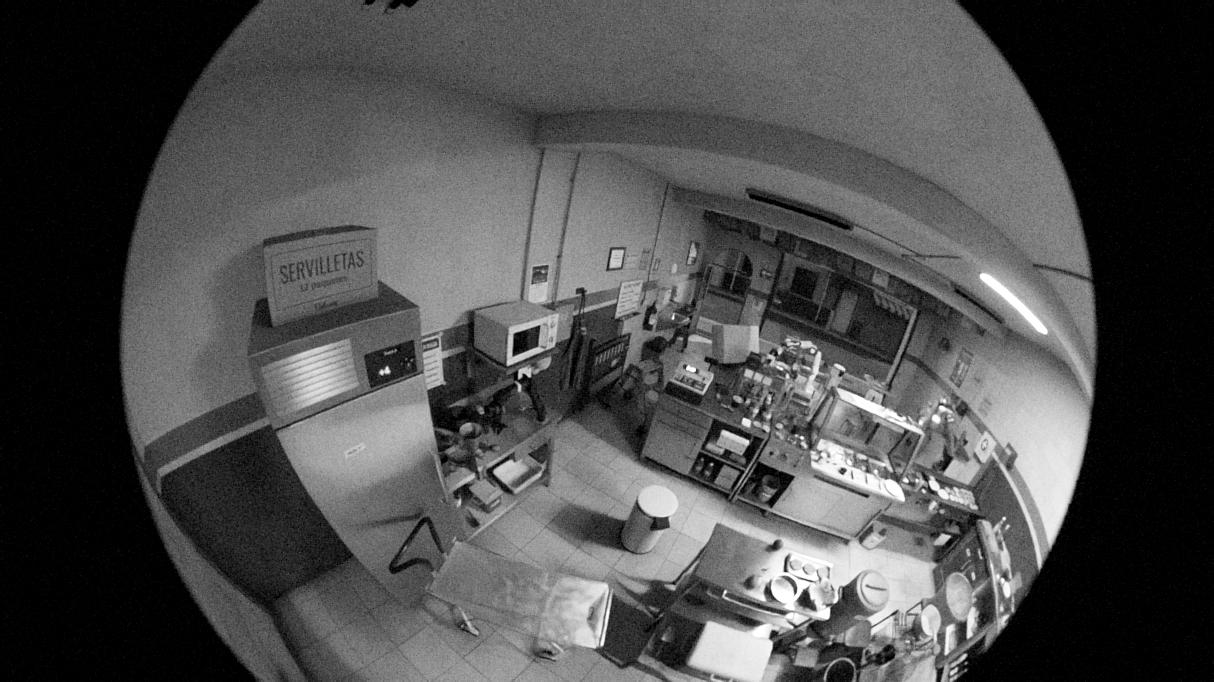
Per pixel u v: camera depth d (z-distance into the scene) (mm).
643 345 5113
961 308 2141
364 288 841
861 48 290
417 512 1122
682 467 2899
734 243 6364
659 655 981
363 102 748
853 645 758
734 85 806
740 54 585
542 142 1692
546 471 2522
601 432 3507
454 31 553
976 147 250
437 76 906
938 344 3764
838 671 693
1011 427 1133
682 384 2733
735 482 2817
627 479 2881
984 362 2114
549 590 1018
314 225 836
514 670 1019
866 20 184
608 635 1389
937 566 1254
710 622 1032
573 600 992
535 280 2341
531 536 2077
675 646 1061
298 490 955
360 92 703
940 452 2517
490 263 1892
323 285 685
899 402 4919
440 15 435
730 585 1146
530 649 1195
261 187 516
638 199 3243
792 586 1086
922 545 1720
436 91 1024
